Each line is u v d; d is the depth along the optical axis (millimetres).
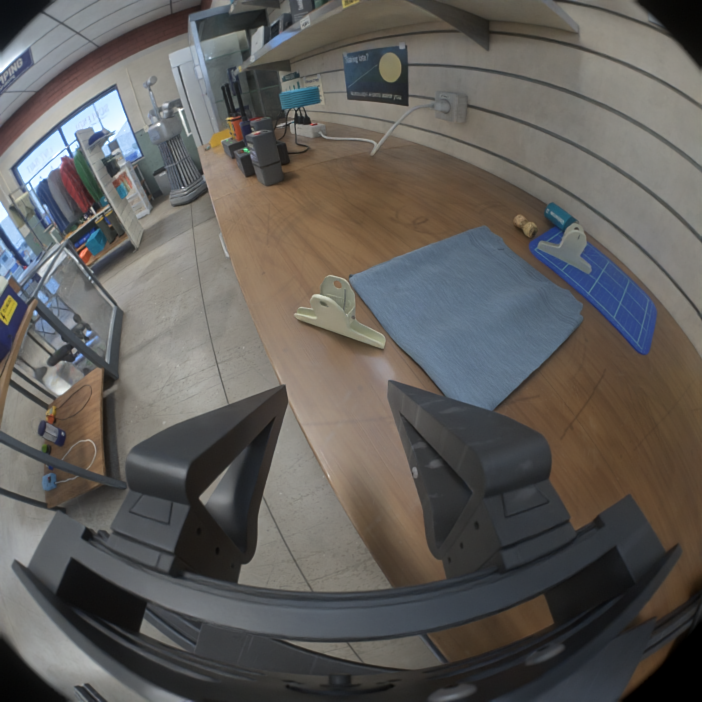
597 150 223
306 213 392
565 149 280
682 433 123
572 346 216
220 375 1298
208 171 672
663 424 140
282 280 303
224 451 62
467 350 212
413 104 523
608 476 138
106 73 1278
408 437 95
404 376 221
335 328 240
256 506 79
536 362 200
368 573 749
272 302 284
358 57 528
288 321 267
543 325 223
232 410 82
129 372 1369
